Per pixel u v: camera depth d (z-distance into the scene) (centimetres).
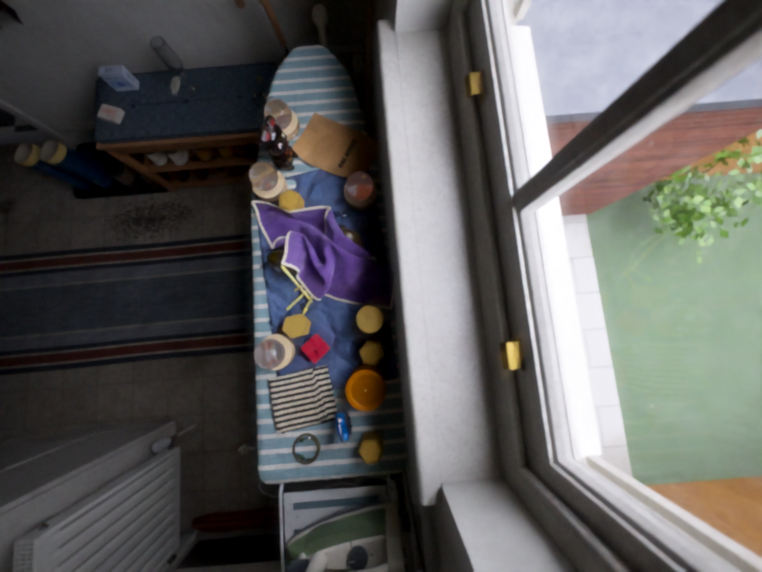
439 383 51.2
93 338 162.0
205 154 145.8
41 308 164.4
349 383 64.8
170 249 168.0
